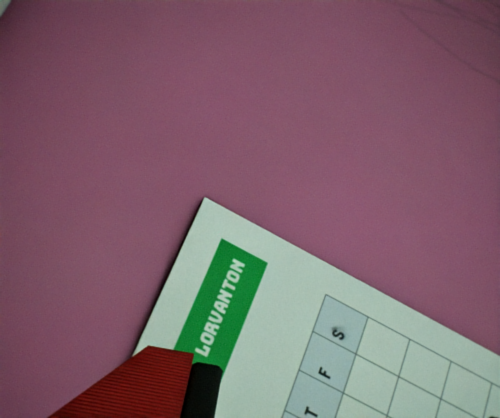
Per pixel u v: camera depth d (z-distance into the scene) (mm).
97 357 269
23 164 282
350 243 311
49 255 275
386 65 344
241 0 332
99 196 287
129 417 64
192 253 288
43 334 266
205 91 313
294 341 289
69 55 301
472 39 363
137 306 278
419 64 349
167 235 290
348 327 297
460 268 322
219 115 312
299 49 333
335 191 317
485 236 331
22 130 286
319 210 312
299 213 309
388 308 305
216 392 70
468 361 308
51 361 264
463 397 302
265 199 306
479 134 347
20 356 262
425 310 312
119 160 294
